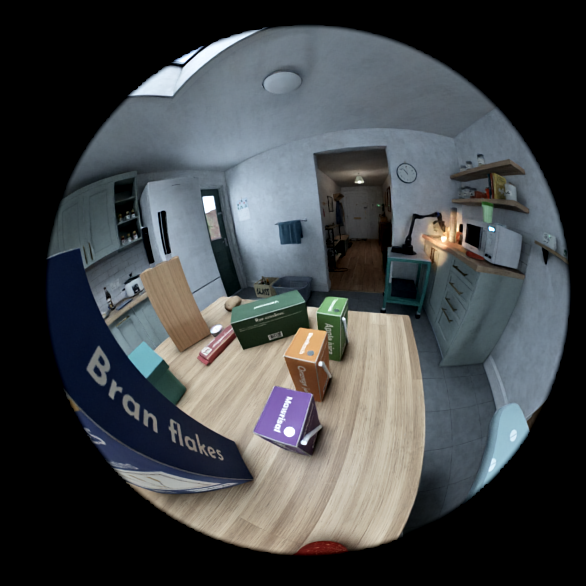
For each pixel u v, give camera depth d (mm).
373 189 5204
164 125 371
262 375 249
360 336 309
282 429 89
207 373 250
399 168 1263
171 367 252
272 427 90
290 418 98
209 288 1492
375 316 358
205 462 56
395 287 1633
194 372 249
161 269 241
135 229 946
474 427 337
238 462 98
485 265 533
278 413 102
